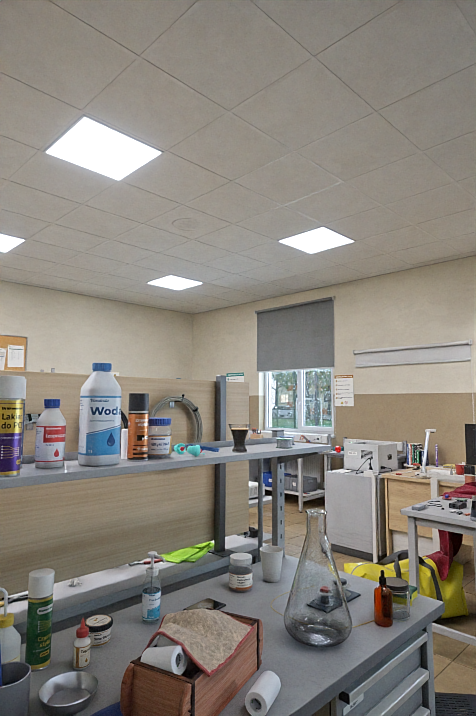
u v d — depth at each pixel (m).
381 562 3.001
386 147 3.074
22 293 6.634
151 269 5.876
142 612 1.207
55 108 2.683
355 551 4.074
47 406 1.051
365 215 4.178
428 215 4.174
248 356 7.706
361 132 2.905
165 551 1.576
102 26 2.100
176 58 2.291
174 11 2.018
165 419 1.224
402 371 5.798
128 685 0.821
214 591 1.410
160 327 8.277
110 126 2.850
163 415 1.606
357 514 4.075
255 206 3.996
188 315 8.745
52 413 1.044
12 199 3.883
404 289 5.856
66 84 2.482
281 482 1.744
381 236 4.698
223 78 2.429
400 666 1.228
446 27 2.099
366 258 5.403
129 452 1.157
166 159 3.235
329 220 4.294
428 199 3.849
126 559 1.471
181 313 8.631
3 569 1.220
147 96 2.574
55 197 3.840
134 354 7.865
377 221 4.314
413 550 2.573
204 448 1.334
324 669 0.999
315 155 3.175
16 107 2.677
